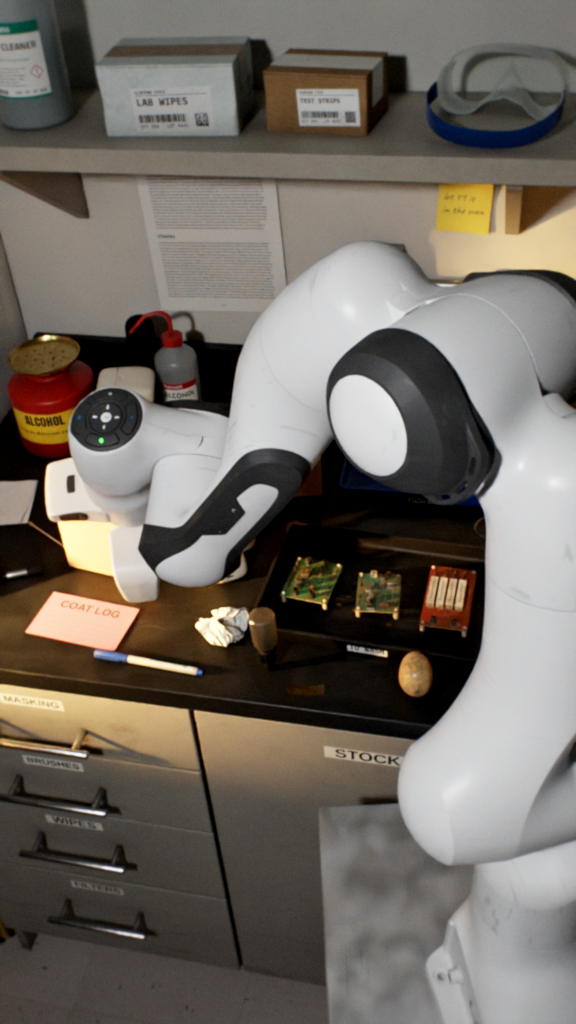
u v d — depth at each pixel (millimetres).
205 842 1459
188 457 951
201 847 1471
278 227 1498
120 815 1459
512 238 1439
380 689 1184
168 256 1568
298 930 1576
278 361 742
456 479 618
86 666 1237
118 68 1200
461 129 1156
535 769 697
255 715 1194
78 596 1334
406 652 1205
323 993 1798
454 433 596
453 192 1408
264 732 1254
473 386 604
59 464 1073
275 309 745
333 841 1111
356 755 1244
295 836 1398
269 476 806
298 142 1204
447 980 979
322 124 1216
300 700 1178
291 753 1271
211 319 1633
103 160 1207
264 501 837
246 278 1565
